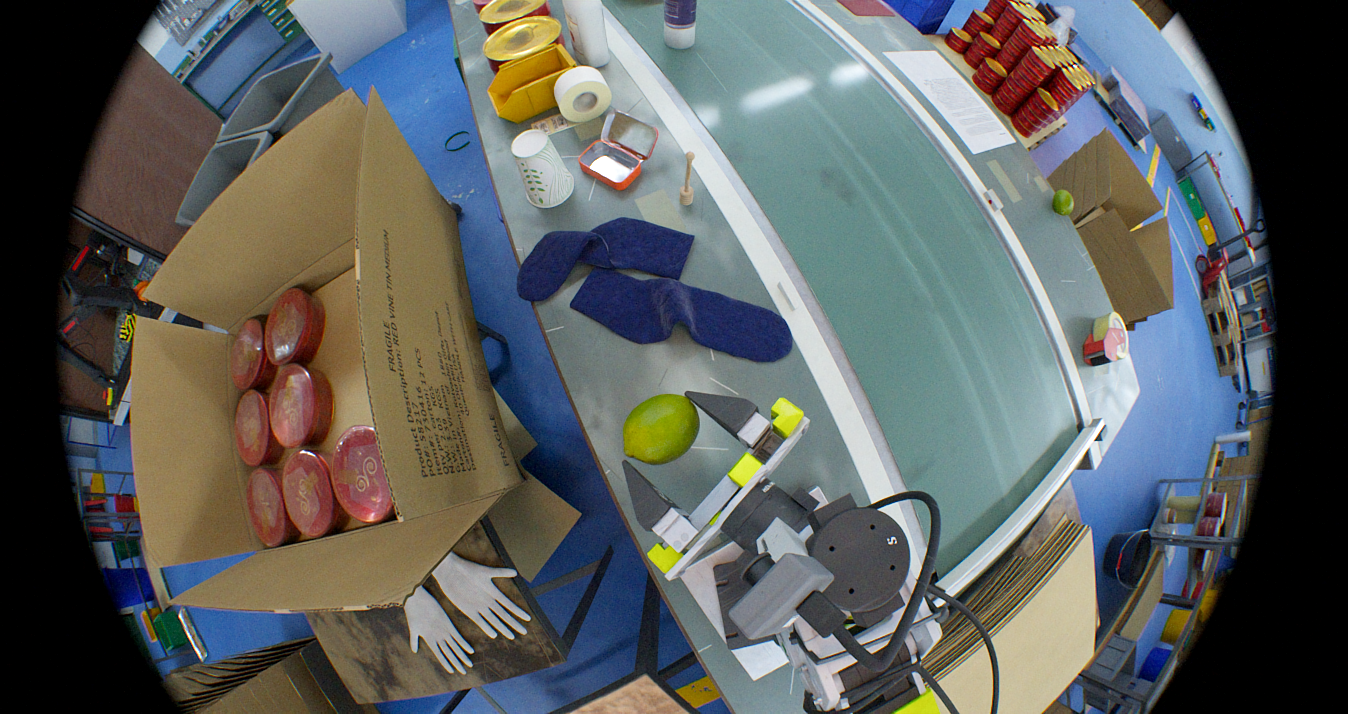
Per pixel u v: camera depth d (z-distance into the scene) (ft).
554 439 3.958
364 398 1.895
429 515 1.519
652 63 2.087
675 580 1.423
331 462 1.618
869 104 2.016
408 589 0.760
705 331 1.629
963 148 1.944
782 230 1.786
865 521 0.562
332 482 1.592
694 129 1.945
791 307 1.657
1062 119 4.852
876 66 2.104
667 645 3.431
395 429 0.883
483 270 4.399
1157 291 2.153
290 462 1.610
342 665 1.481
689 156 1.452
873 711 0.501
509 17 2.015
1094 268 1.767
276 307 1.840
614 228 1.737
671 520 0.860
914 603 0.356
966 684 1.072
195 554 0.945
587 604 2.346
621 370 1.622
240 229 1.259
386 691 1.465
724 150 1.897
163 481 0.910
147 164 1.234
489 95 1.863
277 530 1.500
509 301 4.305
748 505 0.814
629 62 2.057
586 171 1.824
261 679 1.585
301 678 2.108
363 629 1.579
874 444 1.567
